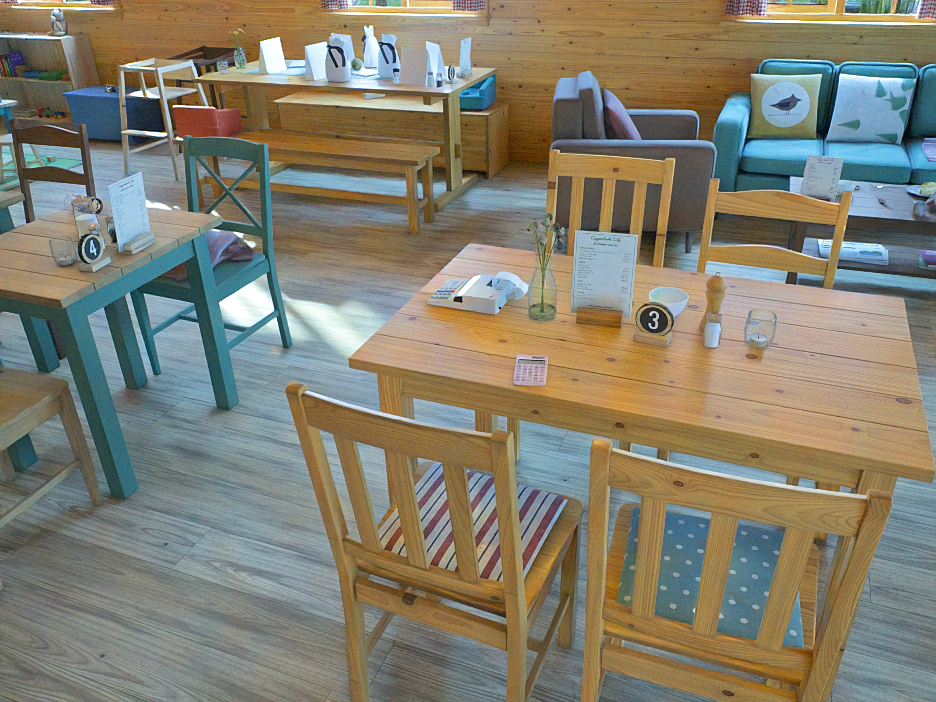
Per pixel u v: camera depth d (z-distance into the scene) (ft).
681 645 4.652
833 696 5.992
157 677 6.298
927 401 9.482
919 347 10.631
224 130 15.637
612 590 5.041
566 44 17.442
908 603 6.765
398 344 6.008
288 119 19.105
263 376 10.399
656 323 5.853
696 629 4.270
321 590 7.067
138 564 7.412
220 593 7.066
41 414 7.307
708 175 12.852
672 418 5.045
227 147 10.081
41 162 18.919
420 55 14.890
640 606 4.337
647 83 17.189
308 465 4.606
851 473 4.905
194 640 6.612
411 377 5.693
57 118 23.232
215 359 9.359
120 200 7.560
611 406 5.185
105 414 7.788
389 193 17.103
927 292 12.113
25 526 7.921
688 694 6.039
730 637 4.258
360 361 5.810
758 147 14.498
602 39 17.109
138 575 7.287
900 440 4.778
